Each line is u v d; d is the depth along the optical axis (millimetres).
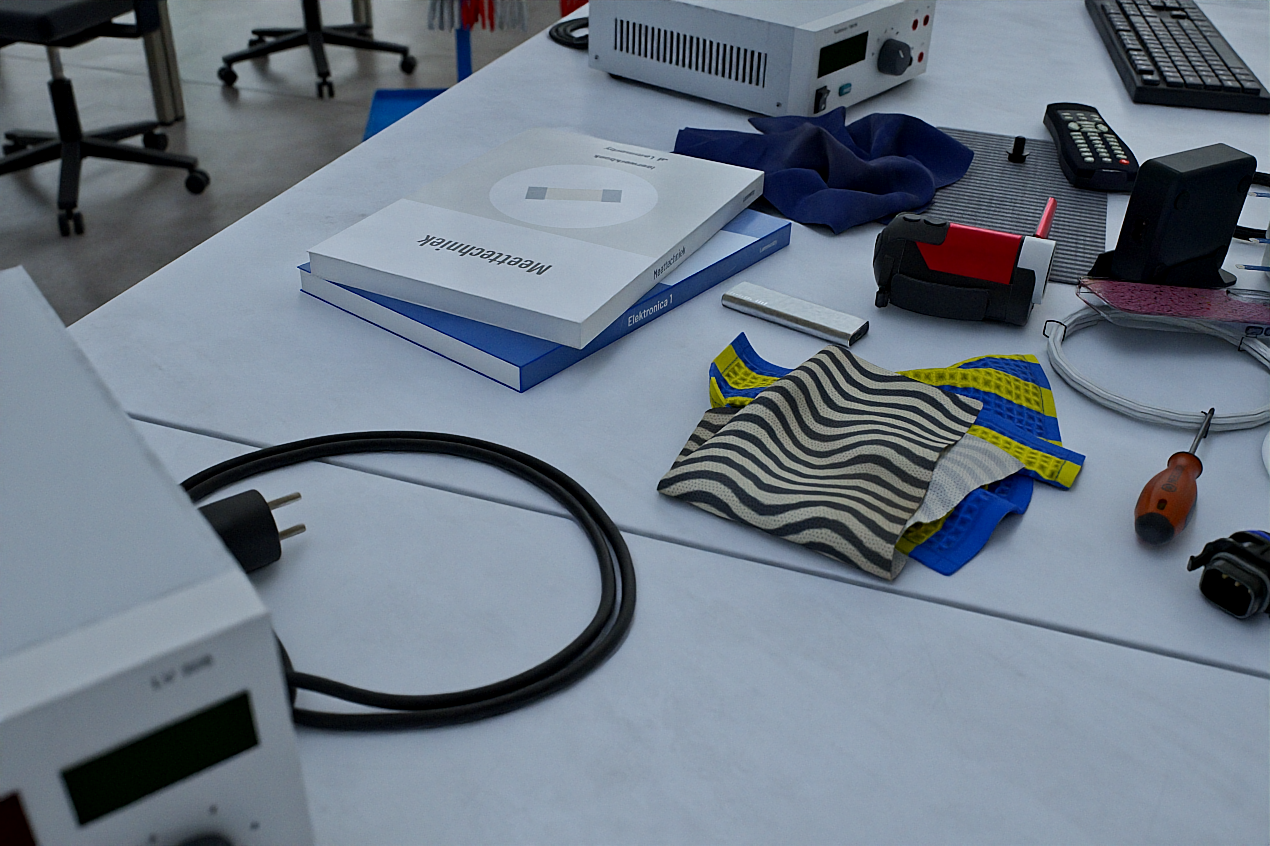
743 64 1176
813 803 485
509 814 476
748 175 964
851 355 746
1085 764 506
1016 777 499
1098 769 504
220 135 3291
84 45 3975
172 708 325
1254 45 1490
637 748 507
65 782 314
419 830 468
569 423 717
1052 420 728
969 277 823
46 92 3559
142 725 321
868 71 1217
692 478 647
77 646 317
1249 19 1602
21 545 351
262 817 362
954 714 528
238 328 803
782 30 1133
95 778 319
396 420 714
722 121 1185
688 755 504
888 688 540
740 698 533
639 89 1263
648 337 809
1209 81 1266
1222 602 590
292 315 821
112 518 363
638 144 1123
